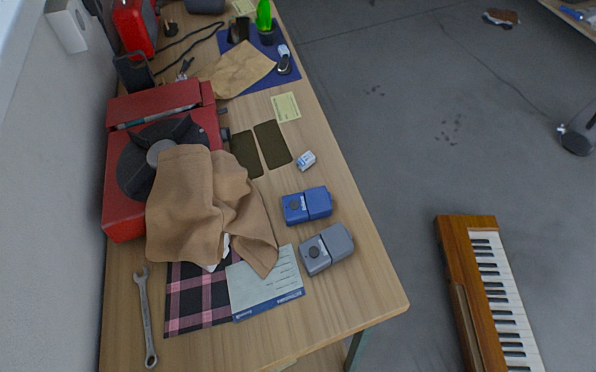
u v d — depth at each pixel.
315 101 0.909
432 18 2.723
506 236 1.613
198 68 1.015
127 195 0.659
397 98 2.198
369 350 1.356
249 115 0.889
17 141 0.496
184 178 0.652
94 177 0.721
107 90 0.916
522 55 2.402
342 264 0.643
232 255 0.661
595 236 1.595
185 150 0.668
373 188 1.802
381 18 2.754
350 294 0.610
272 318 0.592
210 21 1.165
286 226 0.695
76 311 0.549
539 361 1.248
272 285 0.623
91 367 0.556
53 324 0.486
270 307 0.600
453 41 2.532
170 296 0.619
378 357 1.340
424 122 2.065
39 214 0.509
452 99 2.172
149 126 0.767
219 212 0.625
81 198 0.646
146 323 0.590
